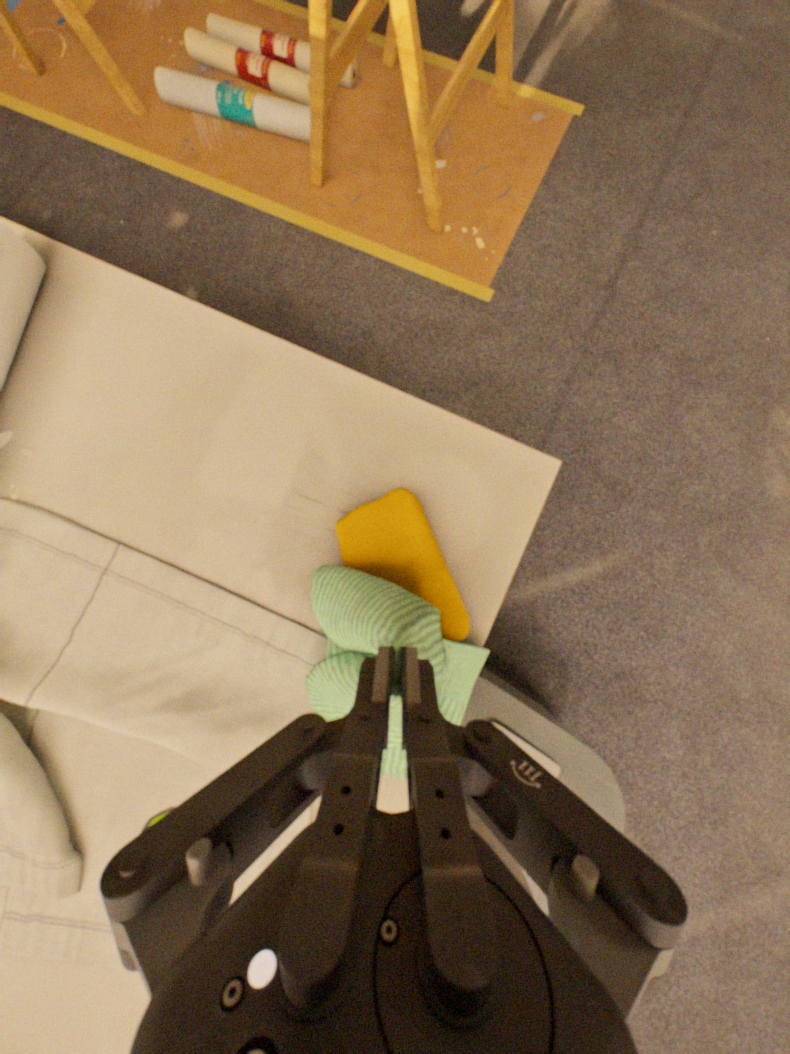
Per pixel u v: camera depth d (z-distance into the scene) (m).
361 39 1.030
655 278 1.138
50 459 0.294
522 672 0.969
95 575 0.276
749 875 0.889
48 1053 0.233
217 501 0.286
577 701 0.956
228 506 0.285
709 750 0.933
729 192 1.180
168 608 0.272
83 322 0.312
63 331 0.311
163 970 0.067
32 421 0.299
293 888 0.067
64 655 0.267
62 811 0.249
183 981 0.061
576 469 1.050
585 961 0.069
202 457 0.292
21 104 1.283
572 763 0.661
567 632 0.983
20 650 0.266
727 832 0.904
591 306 1.127
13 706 0.263
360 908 0.071
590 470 1.049
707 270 1.139
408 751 0.119
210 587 0.274
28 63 1.265
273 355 0.304
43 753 0.258
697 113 1.229
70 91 1.288
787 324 1.107
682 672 0.962
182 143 1.246
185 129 1.254
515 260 1.156
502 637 0.984
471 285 1.144
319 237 1.181
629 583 0.999
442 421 0.293
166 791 0.253
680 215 1.171
